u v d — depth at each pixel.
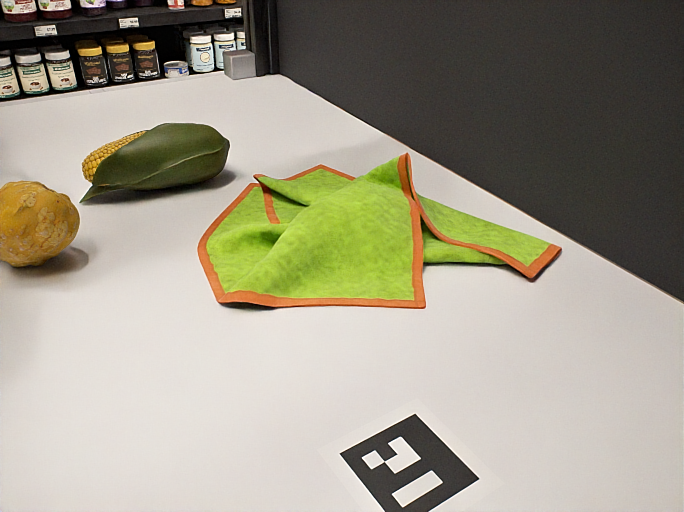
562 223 0.526
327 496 0.304
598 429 0.343
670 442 0.335
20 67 1.895
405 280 0.463
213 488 0.308
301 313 0.431
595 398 0.363
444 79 0.611
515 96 0.534
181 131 0.572
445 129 0.631
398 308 0.437
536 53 0.501
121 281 0.463
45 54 1.925
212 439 0.335
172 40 2.457
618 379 0.377
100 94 0.851
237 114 0.785
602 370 0.384
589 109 0.471
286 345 0.402
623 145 0.454
